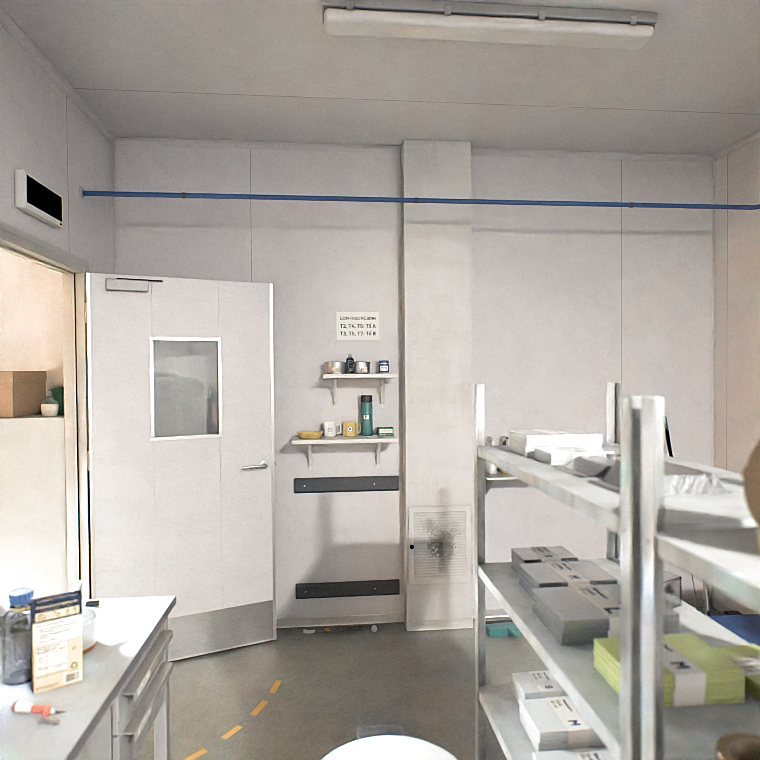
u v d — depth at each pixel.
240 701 2.743
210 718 2.610
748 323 3.454
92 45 2.420
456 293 3.473
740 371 3.524
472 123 3.211
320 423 3.532
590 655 1.274
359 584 3.553
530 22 2.179
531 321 3.649
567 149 3.600
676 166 3.724
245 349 3.263
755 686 1.102
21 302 3.353
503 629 3.391
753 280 3.410
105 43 2.406
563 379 3.676
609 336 3.701
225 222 3.457
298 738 2.463
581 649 1.301
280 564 3.524
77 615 1.405
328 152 3.508
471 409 3.494
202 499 3.173
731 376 3.603
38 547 2.976
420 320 3.455
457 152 3.458
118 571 2.998
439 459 3.481
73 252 2.841
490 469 3.525
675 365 3.747
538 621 1.448
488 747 2.394
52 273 3.367
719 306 3.707
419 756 1.280
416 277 3.448
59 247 2.692
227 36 2.363
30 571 2.974
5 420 2.949
